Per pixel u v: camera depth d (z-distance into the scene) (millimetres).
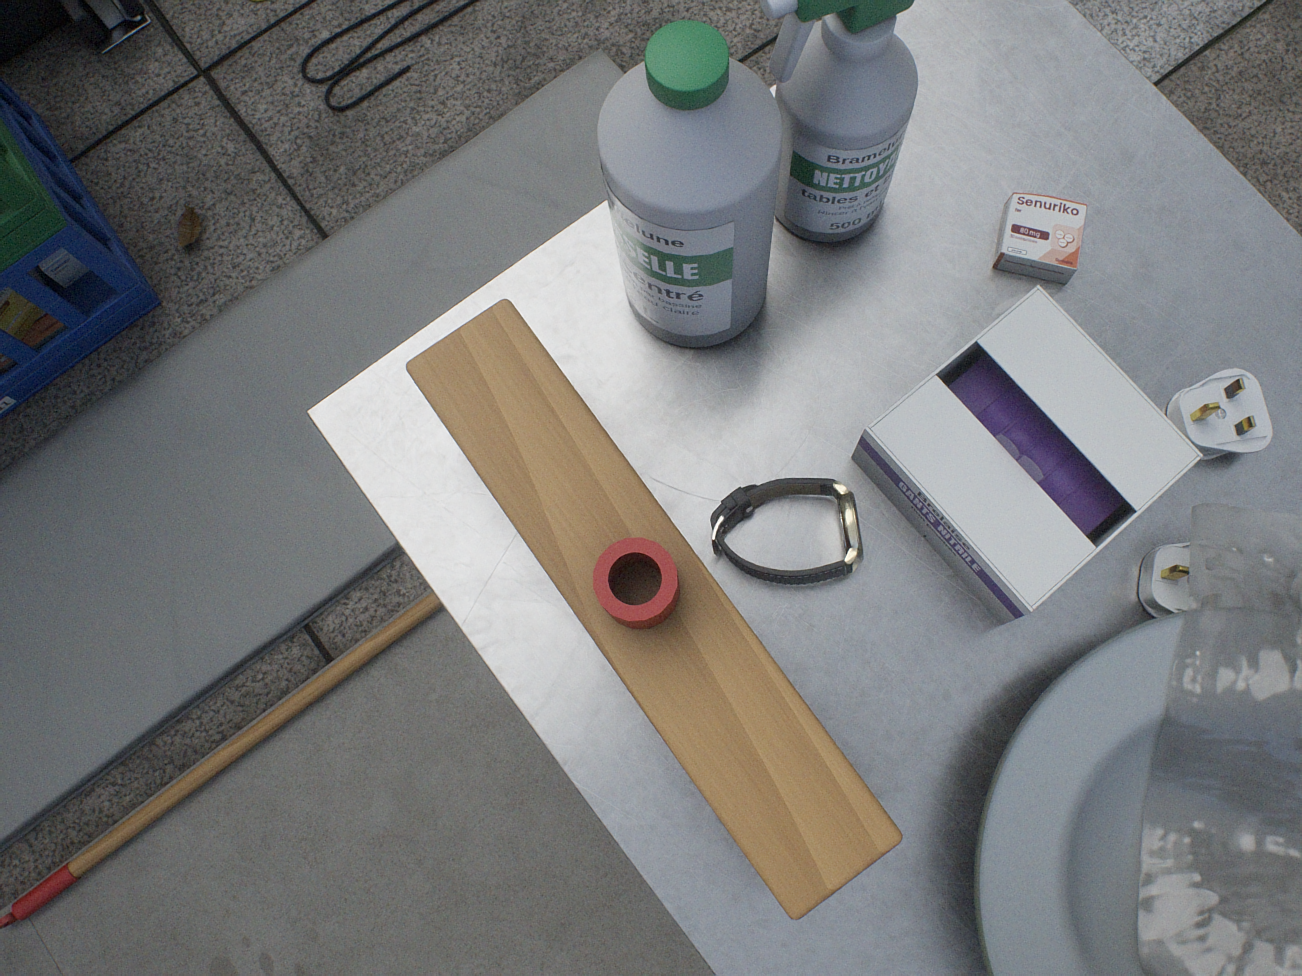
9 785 1356
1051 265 644
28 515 1443
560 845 1346
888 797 592
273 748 1380
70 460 1464
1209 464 634
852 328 658
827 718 603
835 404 647
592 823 1352
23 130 1462
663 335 645
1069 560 562
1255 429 618
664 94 445
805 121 552
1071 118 691
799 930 576
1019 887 527
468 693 1393
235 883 1340
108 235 1504
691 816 592
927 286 664
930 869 583
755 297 622
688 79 438
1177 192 677
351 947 1320
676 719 515
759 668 520
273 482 1450
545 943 1318
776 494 623
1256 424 619
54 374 1498
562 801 1359
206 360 1495
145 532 1436
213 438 1464
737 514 616
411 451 644
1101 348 652
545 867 1340
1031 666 608
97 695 1382
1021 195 655
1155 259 666
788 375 651
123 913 1332
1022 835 533
